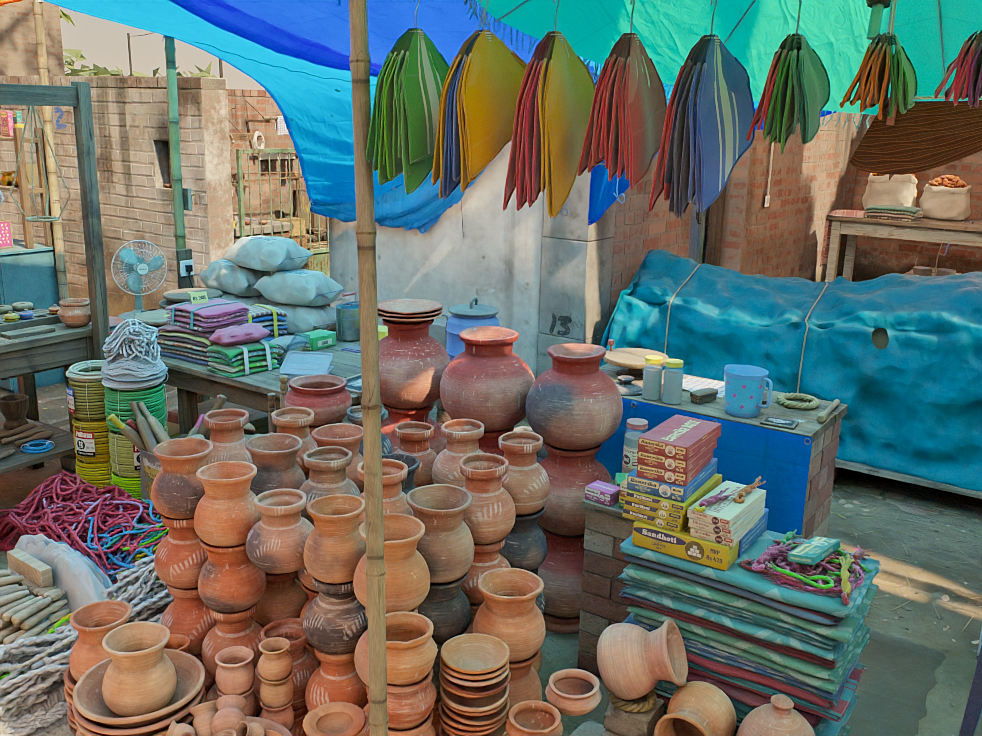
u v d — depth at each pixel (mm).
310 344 4284
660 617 2510
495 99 1666
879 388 4478
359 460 2943
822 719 2390
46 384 6037
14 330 4001
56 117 7683
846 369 4544
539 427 3139
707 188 1510
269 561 2474
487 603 2412
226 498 2585
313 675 2538
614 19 2261
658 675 2357
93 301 4106
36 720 2724
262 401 3769
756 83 2501
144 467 3733
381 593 1893
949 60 2293
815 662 2302
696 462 2489
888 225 7767
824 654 2264
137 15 4152
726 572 2383
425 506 2541
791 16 2282
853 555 2384
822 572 2375
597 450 3212
